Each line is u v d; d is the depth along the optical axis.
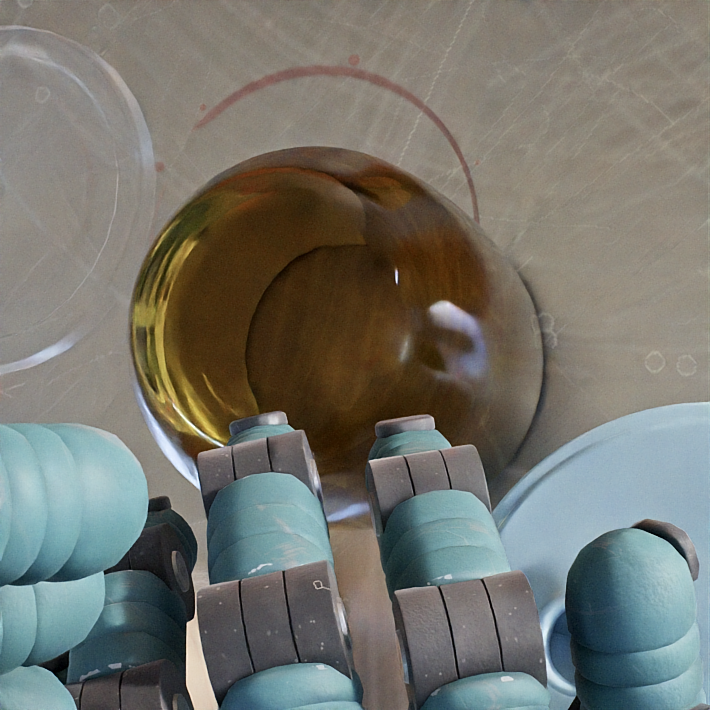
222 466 0.198
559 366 0.349
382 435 0.212
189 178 0.383
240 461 0.198
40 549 0.106
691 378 0.339
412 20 0.369
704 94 0.345
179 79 0.386
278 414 0.219
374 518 0.195
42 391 0.389
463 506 0.188
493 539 0.186
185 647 0.191
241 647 0.171
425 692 0.171
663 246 0.344
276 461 0.197
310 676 0.170
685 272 0.342
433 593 0.175
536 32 0.359
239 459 0.199
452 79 0.364
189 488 0.373
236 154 0.379
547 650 0.223
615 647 0.172
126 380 0.382
